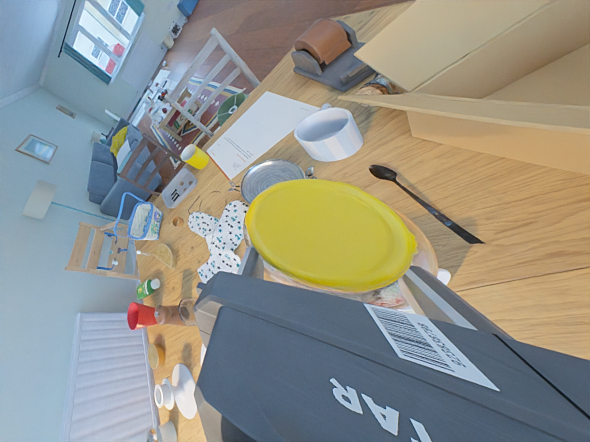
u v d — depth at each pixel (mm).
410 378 57
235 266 491
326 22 429
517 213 259
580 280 229
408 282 98
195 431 445
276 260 122
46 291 1312
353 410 53
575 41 268
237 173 598
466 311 77
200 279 567
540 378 53
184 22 4012
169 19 4071
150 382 1224
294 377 61
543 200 253
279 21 1681
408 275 97
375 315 70
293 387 59
